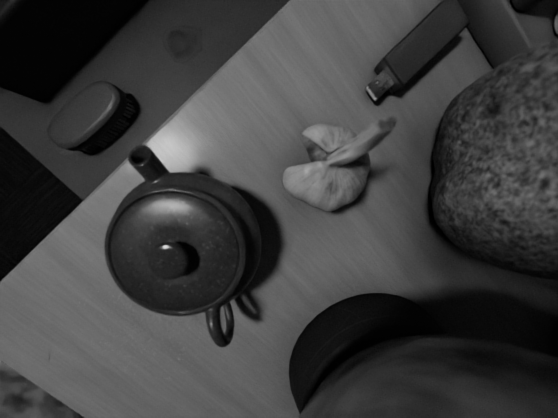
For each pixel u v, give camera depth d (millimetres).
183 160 139
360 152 91
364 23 132
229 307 142
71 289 148
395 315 145
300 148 143
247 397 175
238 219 108
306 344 156
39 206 970
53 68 334
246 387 173
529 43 121
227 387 171
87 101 330
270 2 366
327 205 120
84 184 395
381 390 75
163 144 136
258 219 149
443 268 167
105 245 99
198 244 99
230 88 133
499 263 117
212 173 141
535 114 86
